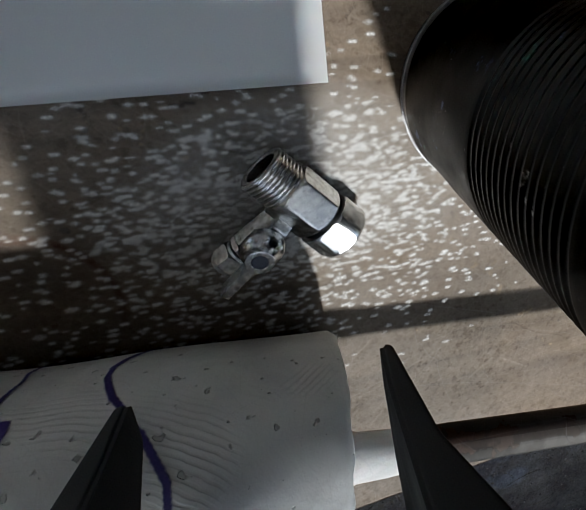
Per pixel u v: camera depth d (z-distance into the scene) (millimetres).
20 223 176
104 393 157
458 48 167
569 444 222
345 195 214
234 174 197
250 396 161
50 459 135
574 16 128
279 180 181
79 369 174
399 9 198
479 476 87
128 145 179
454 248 248
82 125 172
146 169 184
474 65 151
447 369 274
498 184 129
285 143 200
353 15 192
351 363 249
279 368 175
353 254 226
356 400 258
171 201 191
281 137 198
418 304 252
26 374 173
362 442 194
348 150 208
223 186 194
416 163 224
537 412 225
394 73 206
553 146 107
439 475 87
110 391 157
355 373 252
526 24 141
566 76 112
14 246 177
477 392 289
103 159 178
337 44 194
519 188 118
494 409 299
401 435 99
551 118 110
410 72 198
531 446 215
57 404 152
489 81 140
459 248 249
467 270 255
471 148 144
